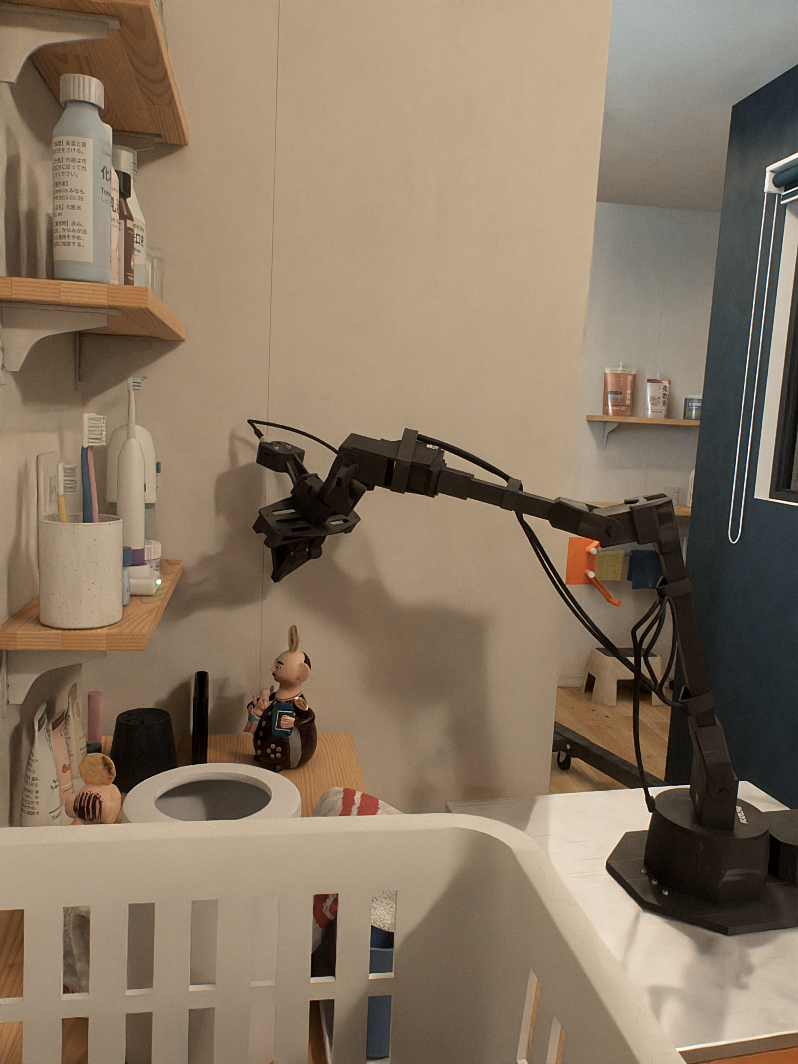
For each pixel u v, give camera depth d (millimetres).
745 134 2617
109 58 804
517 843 431
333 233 1110
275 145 1084
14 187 780
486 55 1107
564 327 1174
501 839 434
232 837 425
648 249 3998
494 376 1170
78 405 1074
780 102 2444
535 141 1132
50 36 715
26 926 411
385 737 1222
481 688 1233
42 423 900
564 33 1118
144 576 921
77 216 715
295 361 1127
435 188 1121
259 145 1081
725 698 2635
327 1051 583
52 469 919
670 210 3987
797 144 2359
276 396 1129
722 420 2696
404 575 1191
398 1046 449
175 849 421
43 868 411
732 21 2143
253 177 1086
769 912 914
